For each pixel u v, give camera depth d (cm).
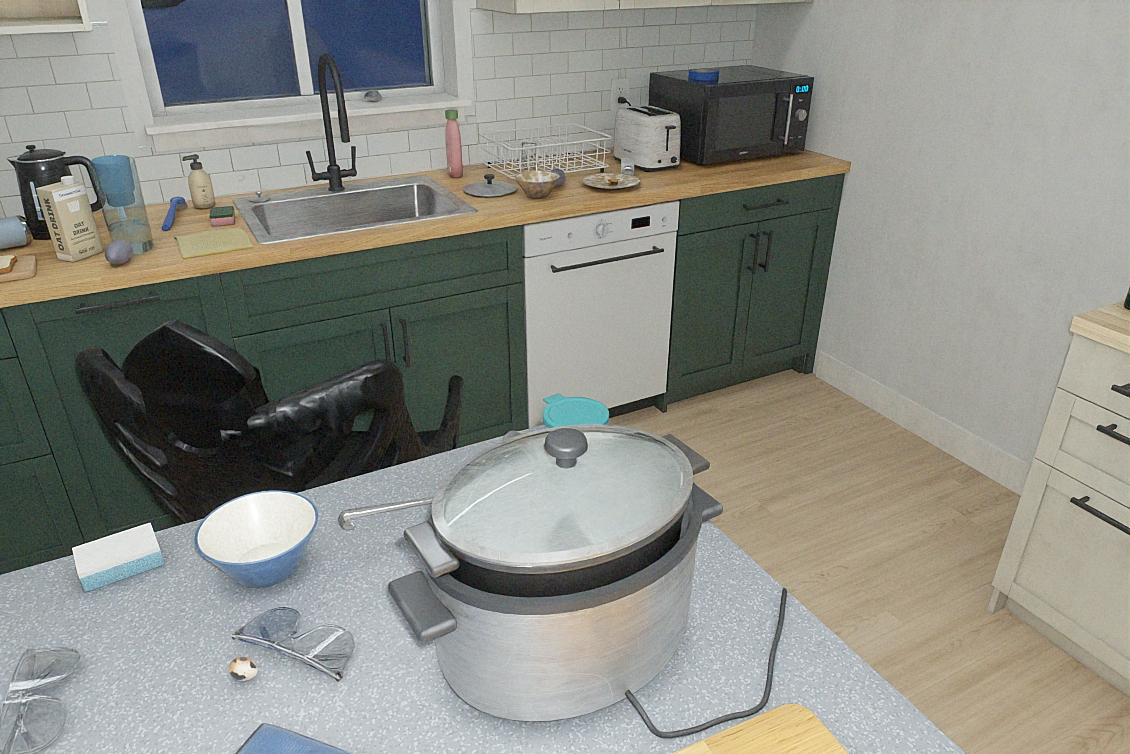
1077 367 186.9
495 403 280.3
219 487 157.7
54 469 218.8
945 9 260.4
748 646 95.6
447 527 79.1
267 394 239.5
